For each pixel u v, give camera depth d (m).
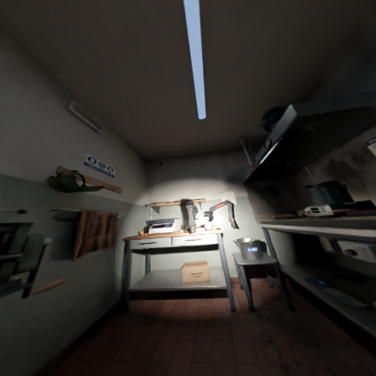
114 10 0.686
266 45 0.878
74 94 1.075
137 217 1.662
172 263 1.567
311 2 0.715
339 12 0.759
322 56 0.967
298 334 0.735
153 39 0.804
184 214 1.792
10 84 0.696
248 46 0.875
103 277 1.033
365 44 0.800
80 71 0.932
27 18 0.688
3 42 0.699
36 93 0.808
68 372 0.638
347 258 1.157
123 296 1.095
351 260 1.125
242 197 1.775
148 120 1.411
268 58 0.951
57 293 0.732
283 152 1.551
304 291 1.137
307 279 0.998
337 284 0.913
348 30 0.839
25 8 0.657
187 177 2.024
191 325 0.866
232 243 1.565
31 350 0.601
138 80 1.021
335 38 0.872
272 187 1.768
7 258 0.366
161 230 1.359
